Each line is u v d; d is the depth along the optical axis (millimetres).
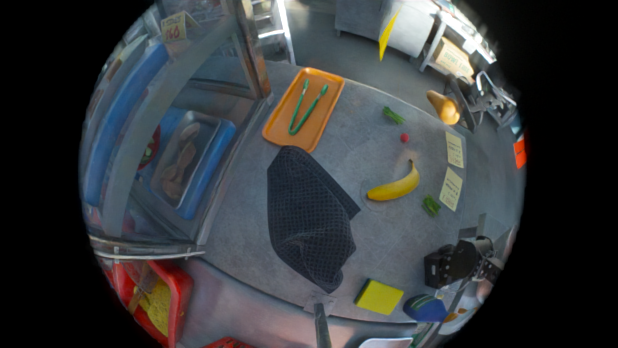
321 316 257
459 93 245
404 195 395
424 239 359
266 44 1532
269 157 432
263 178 417
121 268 238
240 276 351
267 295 350
